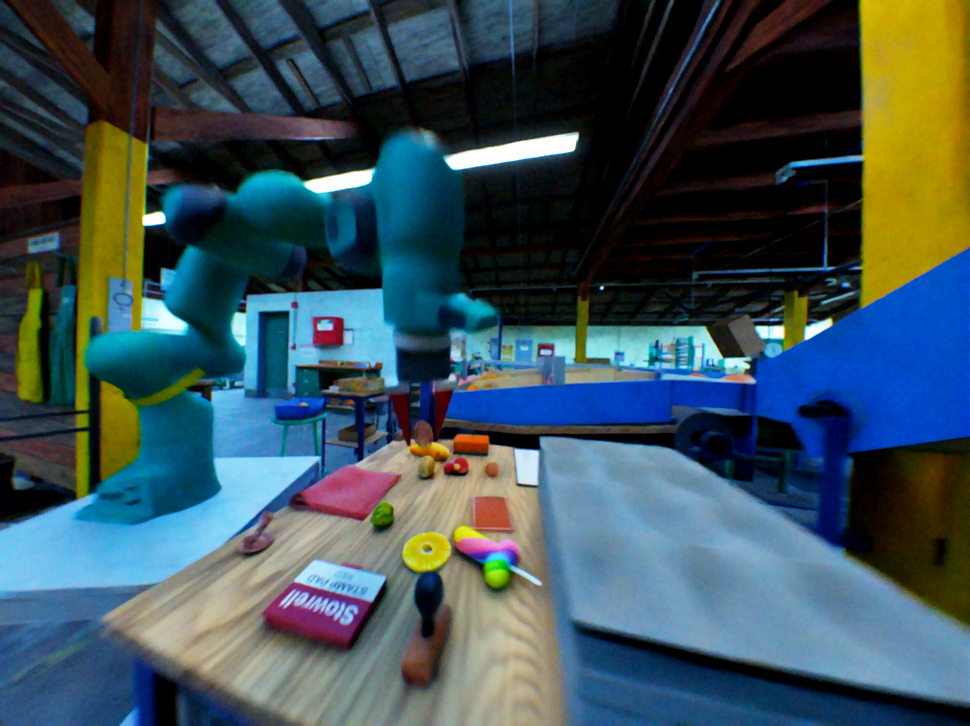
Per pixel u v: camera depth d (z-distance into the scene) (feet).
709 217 9.577
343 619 0.830
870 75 2.187
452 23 8.245
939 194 1.790
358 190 0.806
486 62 9.580
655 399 2.618
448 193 0.726
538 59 9.254
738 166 7.710
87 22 9.309
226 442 9.387
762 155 7.403
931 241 1.833
